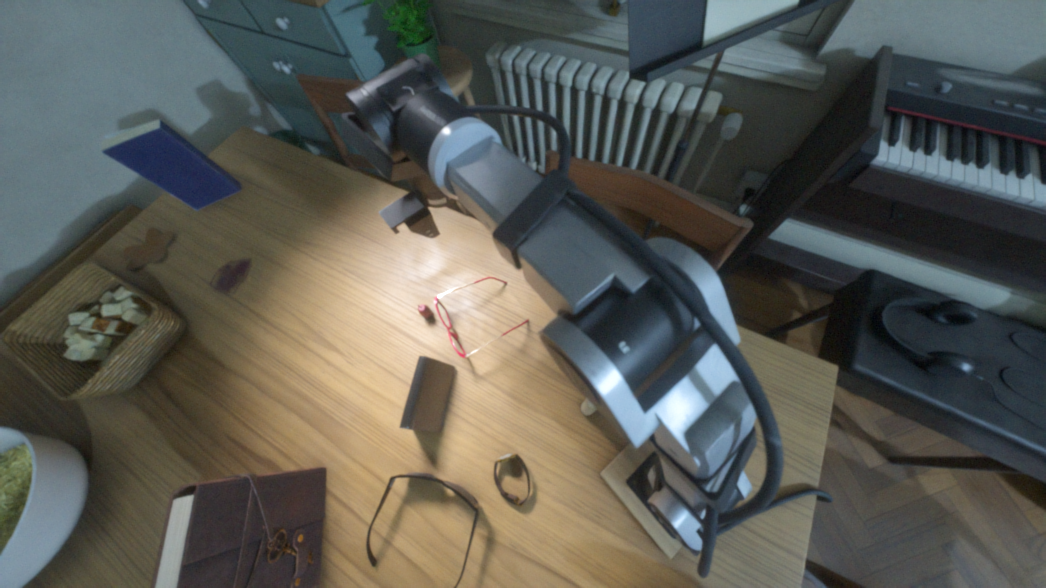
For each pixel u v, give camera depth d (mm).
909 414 792
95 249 1254
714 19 525
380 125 241
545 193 183
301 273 673
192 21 1282
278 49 1185
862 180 740
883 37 767
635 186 585
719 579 425
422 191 349
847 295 892
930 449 1089
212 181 741
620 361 158
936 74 717
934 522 1010
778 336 1281
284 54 1194
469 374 561
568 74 1082
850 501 1048
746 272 1403
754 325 1306
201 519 329
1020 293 1113
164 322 590
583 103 1154
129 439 558
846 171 749
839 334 845
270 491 411
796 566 424
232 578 346
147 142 632
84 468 500
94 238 1244
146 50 1209
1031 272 983
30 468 495
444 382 536
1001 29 677
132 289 597
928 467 976
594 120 1184
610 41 1021
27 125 1053
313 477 485
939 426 770
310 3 918
